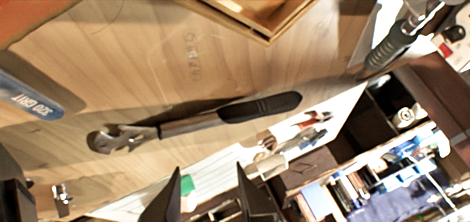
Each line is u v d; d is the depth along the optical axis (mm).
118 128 318
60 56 217
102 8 199
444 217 2270
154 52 254
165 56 264
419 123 2255
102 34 216
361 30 374
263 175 868
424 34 473
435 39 475
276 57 343
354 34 375
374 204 2576
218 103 377
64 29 200
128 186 485
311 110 614
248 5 216
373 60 411
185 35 252
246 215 239
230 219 2578
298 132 707
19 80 217
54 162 332
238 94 379
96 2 193
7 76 206
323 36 348
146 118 336
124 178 451
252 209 228
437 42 474
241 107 374
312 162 2015
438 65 598
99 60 235
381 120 2172
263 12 229
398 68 645
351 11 328
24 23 75
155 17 223
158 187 610
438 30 462
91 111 284
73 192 417
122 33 223
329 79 463
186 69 292
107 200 498
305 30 322
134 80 273
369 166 2304
